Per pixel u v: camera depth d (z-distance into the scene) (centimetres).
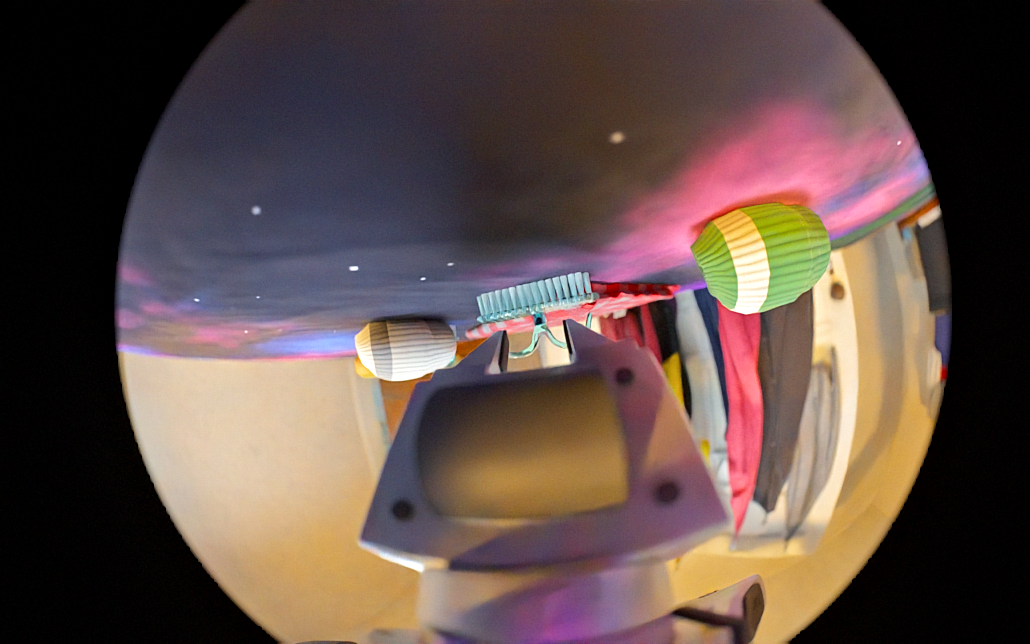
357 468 135.3
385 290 14.0
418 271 12.4
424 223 8.2
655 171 7.3
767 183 7.8
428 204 7.2
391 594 93.8
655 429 5.8
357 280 11.4
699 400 83.1
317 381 129.9
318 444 114.5
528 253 13.2
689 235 14.1
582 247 13.7
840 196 7.6
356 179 5.1
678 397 66.0
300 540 65.3
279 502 68.4
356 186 5.3
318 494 97.4
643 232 12.8
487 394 5.7
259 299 9.2
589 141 5.8
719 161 6.6
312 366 129.1
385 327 20.4
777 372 50.4
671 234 13.6
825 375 40.4
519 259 13.9
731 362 56.9
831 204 9.0
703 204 10.0
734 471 49.0
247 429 70.3
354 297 13.7
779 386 49.0
